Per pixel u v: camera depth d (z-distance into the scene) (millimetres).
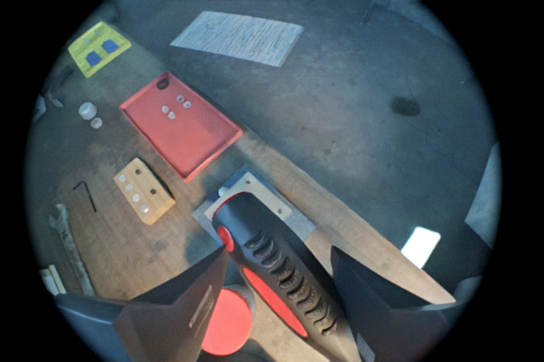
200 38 2024
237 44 1938
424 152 1380
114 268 360
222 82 1752
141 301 67
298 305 92
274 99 1639
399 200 1267
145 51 599
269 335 307
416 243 1161
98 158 457
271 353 297
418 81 1634
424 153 1377
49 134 507
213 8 2264
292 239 113
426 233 1177
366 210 1261
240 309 242
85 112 489
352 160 1394
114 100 526
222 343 228
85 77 585
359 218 367
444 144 1393
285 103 1616
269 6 2192
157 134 464
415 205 1247
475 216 1089
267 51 1868
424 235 1174
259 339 306
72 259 361
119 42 636
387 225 1216
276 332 308
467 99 1543
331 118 1534
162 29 2179
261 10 2167
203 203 385
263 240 106
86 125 502
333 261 111
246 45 1918
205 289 90
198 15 2227
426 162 1350
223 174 418
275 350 298
